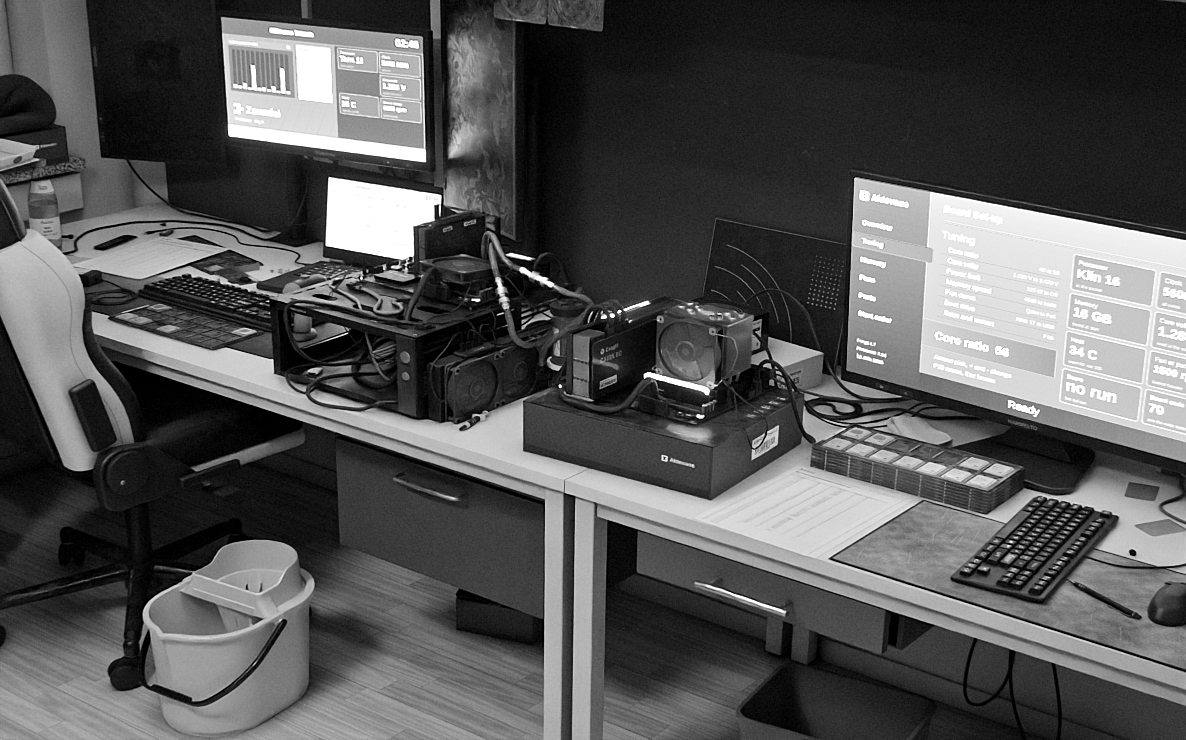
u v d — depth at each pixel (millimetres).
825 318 3428
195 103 4274
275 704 3495
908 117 3234
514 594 3292
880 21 3209
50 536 4285
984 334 2960
